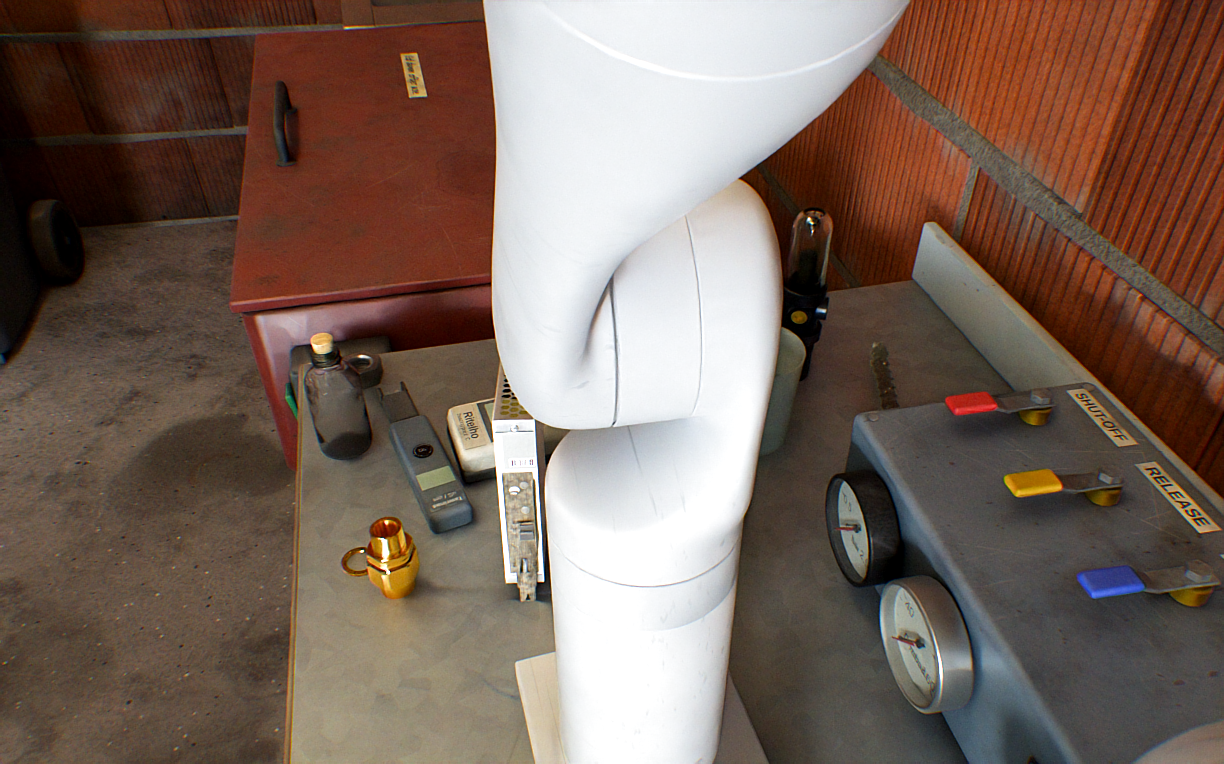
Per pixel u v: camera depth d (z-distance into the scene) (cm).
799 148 127.3
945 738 56.9
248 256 93.0
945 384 82.5
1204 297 66.4
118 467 201.3
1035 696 47.3
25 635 169.8
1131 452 60.6
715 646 46.1
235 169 272.1
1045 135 79.4
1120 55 70.7
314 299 88.6
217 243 270.2
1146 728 46.0
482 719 57.4
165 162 266.7
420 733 56.7
